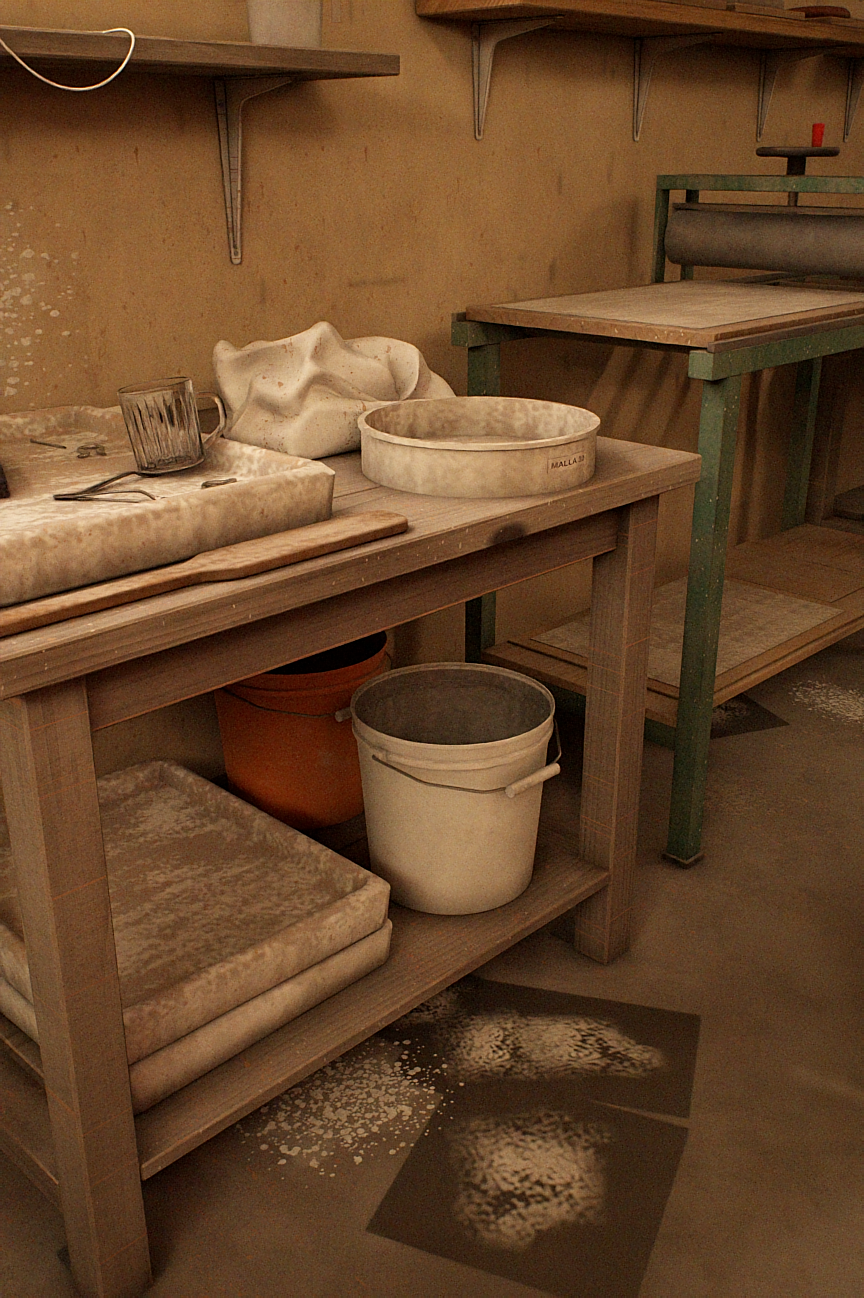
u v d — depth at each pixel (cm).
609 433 262.1
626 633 163.2
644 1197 142.0
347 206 197.4
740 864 208.0
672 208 240.5
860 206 312.6
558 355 243.7
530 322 197.1
